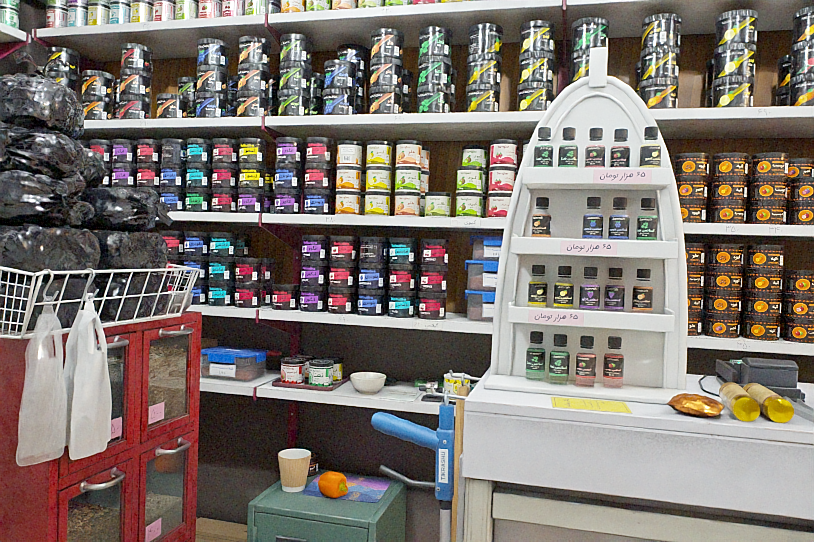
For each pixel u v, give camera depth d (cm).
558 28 185.9
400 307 182.9
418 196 183.7
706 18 174.1
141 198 147.1
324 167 189.1
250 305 195.9
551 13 174.7
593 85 103.5
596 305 99.0
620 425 87.6
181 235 203.5
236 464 228.4
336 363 201.4
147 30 200.7
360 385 187.3
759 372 100.3
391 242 184.7
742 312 170.2
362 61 198.9
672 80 164.6
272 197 205.2
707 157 163.6
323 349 219.4
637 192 102.6
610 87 103.4
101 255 136.8
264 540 185.2
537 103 172.6
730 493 84.2
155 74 233.7
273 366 224.2
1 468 124.6
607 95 103.2
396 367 213.0
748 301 162.4
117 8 205.3
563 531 93.0
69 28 207.7
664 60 164.3
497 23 183.7
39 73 133.3
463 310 206.6
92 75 208.0
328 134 201.7
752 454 83.5
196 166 198.9
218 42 197.8
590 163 99.7
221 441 229.7
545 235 102.4
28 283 115.8
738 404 86.1
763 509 83.3
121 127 203.4
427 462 210.8
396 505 197.7
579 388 99.5
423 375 210.7
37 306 116.3
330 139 190.1
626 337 103.4
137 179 205.3
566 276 101.0
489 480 92.9
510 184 176.0
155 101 233.9
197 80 199.5
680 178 164.8
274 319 191.1
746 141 185.1
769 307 159.0
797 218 158.4
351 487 201.2
